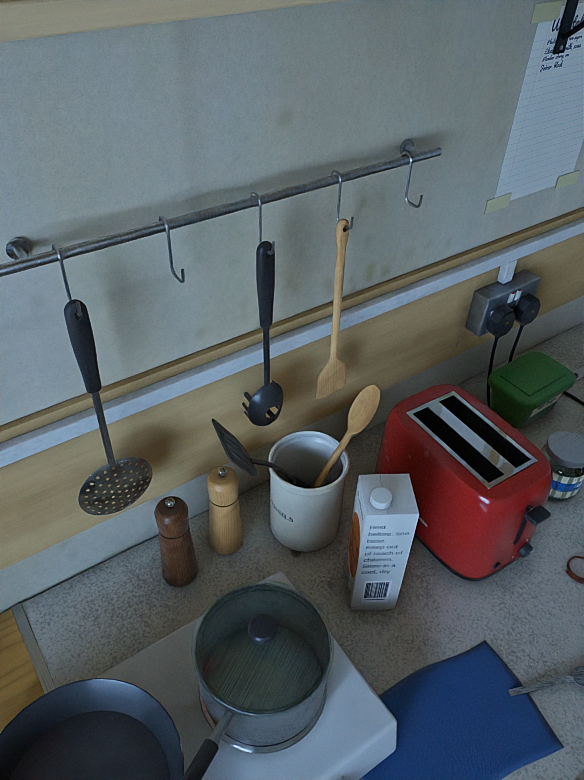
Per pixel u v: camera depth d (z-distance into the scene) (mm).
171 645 860
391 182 935
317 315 987
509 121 1008
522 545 1027
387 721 794
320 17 724
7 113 597
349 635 956
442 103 905
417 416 1053
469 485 931
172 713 795
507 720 871
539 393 1239
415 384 1297
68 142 643
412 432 1009
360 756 775
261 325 859
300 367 1034
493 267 1164
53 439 807
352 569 955
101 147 665
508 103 983
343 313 1007
